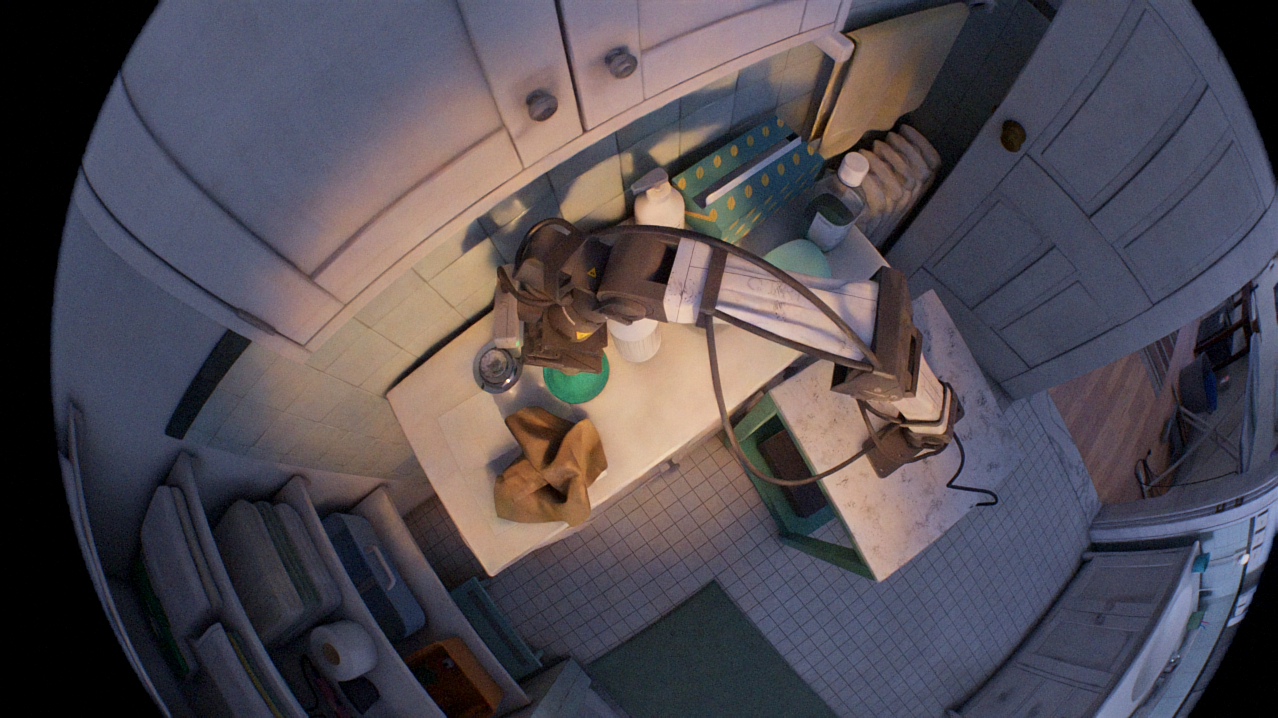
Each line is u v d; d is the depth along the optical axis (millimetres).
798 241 783
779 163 799
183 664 269
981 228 1174
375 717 660
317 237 279
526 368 800
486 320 820
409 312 702
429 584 1093
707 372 801
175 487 400
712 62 397
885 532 760
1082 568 1438
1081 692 778
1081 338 1128
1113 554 1243
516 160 361
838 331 431
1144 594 859
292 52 153
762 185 788
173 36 53
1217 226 421
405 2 184
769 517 1551
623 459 768
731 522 1547
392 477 1172
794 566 1511
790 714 1368
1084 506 1519
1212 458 1180
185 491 420
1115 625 898
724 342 813
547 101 303
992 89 1015
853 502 773
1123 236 766
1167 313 743
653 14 313
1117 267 837
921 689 1375
